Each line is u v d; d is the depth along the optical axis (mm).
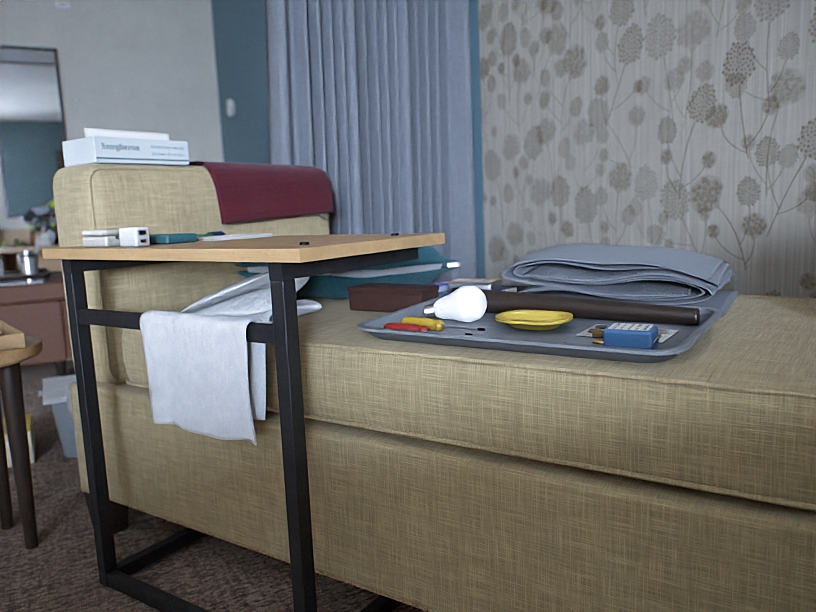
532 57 2121
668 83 1681
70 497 1716
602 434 812
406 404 966
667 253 1170
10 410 1401
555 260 1209
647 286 1182
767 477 719
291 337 929
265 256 907
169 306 1472
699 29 1588
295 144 2138
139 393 1340
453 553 954
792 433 699
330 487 1069
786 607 720
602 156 1903
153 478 1336
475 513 923
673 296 1098
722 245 1595
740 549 738
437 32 2231
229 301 1287
